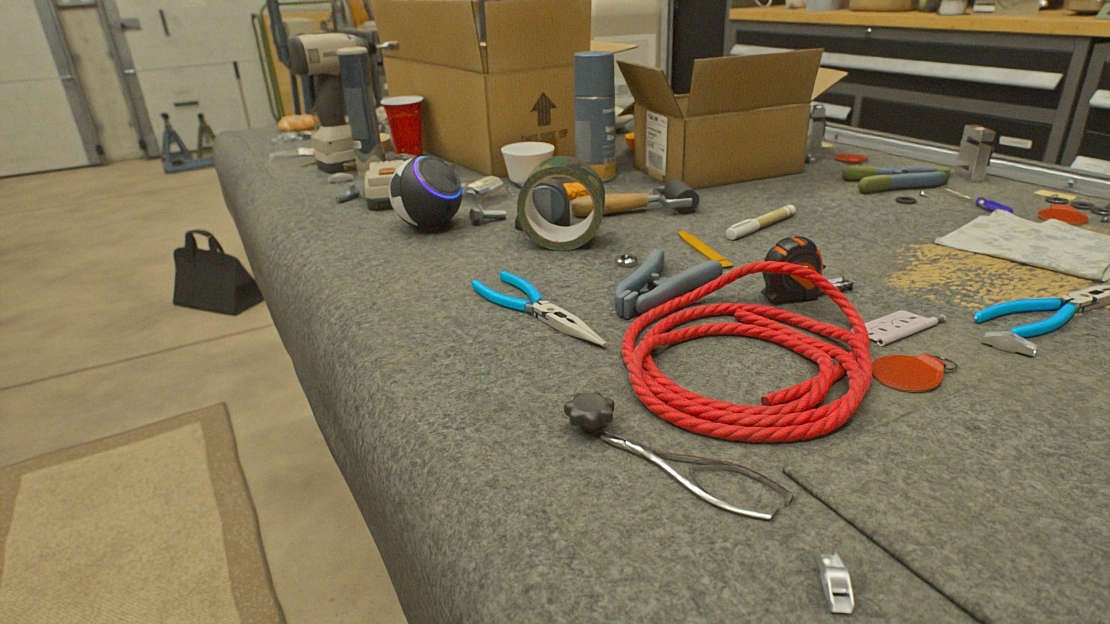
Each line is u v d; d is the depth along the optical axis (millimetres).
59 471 1794
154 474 1767
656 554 415
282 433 1915
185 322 2578
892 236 870
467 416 553
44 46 4572
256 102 5297
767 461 488
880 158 1210
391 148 1441
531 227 864
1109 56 1726
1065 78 1827
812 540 420
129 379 2216
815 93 1109
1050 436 492
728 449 502
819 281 669
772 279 693
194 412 2018
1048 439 489
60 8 4590
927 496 442
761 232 902
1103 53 1735
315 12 5137
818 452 486
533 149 1166
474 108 1172
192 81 5046
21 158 4737
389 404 584
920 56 2154
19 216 3908
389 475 542
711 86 1012
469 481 481
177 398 2101
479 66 1115
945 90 2111
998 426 504
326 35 1197
